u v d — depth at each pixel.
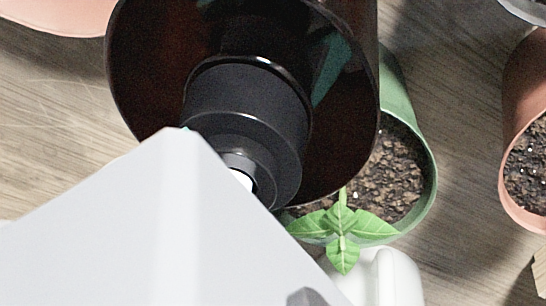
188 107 0.119
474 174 0.363
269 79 0.125
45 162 0.343
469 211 0.391
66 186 0.359
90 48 0.287
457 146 0.344
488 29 0.285
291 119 0.125
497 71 0.304
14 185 0.358
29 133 0.327
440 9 0.276
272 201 0.125
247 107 0.116
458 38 0.288
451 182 0.368
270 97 0.121
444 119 0.328
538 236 0.416
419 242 0.415
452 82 0.309
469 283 0.460
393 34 0.285
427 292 0.468
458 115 0.326
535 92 0.250
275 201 0.134
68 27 0.258
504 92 0.290
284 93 0.126
